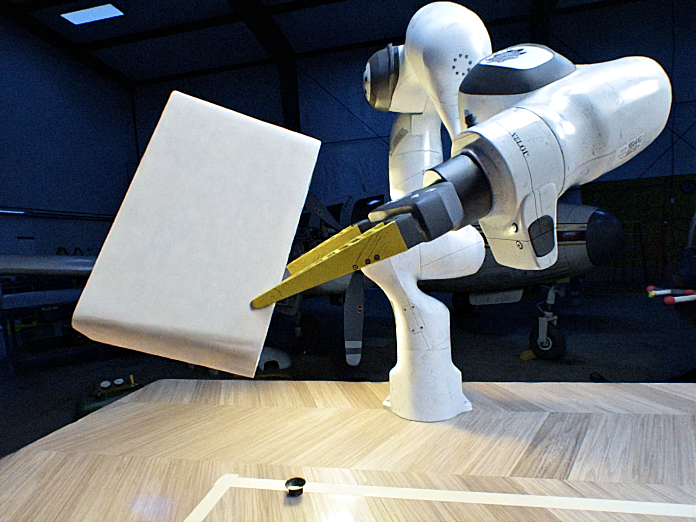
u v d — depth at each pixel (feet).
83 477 2.193
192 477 2.135
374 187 35.954
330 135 36.340
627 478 1.904
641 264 31.998
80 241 32.582
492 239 1.233
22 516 1.883
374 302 28.775
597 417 2.549
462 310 21.643
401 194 2.637
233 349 0.890
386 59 2.281
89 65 34.727
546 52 1.188
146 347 0.898
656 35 30.397
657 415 2.524
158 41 33.274
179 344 0.879
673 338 14.783
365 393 3.222
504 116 1.058
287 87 33.479
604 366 12.207
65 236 31.276
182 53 35.108
